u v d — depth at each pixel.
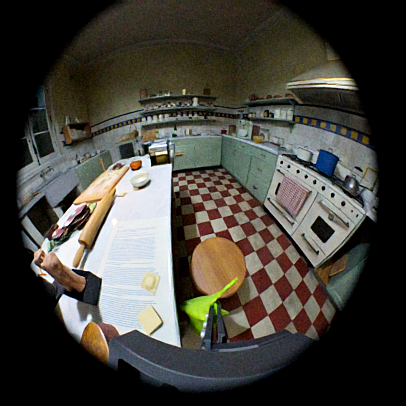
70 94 0.748
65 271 0.057
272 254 0.852
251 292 0.598
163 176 0.630
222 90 2.244
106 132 1.971
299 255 0.724
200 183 2.198
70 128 1.005
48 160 0.590
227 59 1.775
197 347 0.288
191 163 2.590
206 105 2.198
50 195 0.486
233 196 1.795
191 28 0.960
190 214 1.468
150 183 0.560
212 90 2.208
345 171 0.370
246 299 0.559
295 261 0.690
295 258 0.717
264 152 1.241
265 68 1.127
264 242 0.998
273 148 1.143
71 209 0.322
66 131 0.875
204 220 1.370
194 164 2.615
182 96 2.039
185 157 2.477
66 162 1.034
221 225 1.287
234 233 1.167
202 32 1.079
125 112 1.936
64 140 0.913
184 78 1.919
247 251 0.948
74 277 0.071
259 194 1.458
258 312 0.440
